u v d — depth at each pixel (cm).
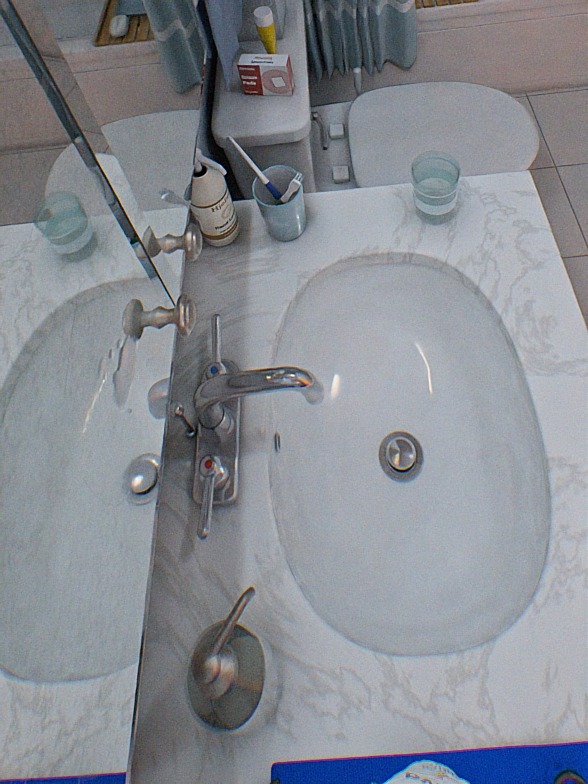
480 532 81.1
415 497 85.6
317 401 71.6
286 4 153.8
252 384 68.8
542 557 70.7
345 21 200.0
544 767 56.2
